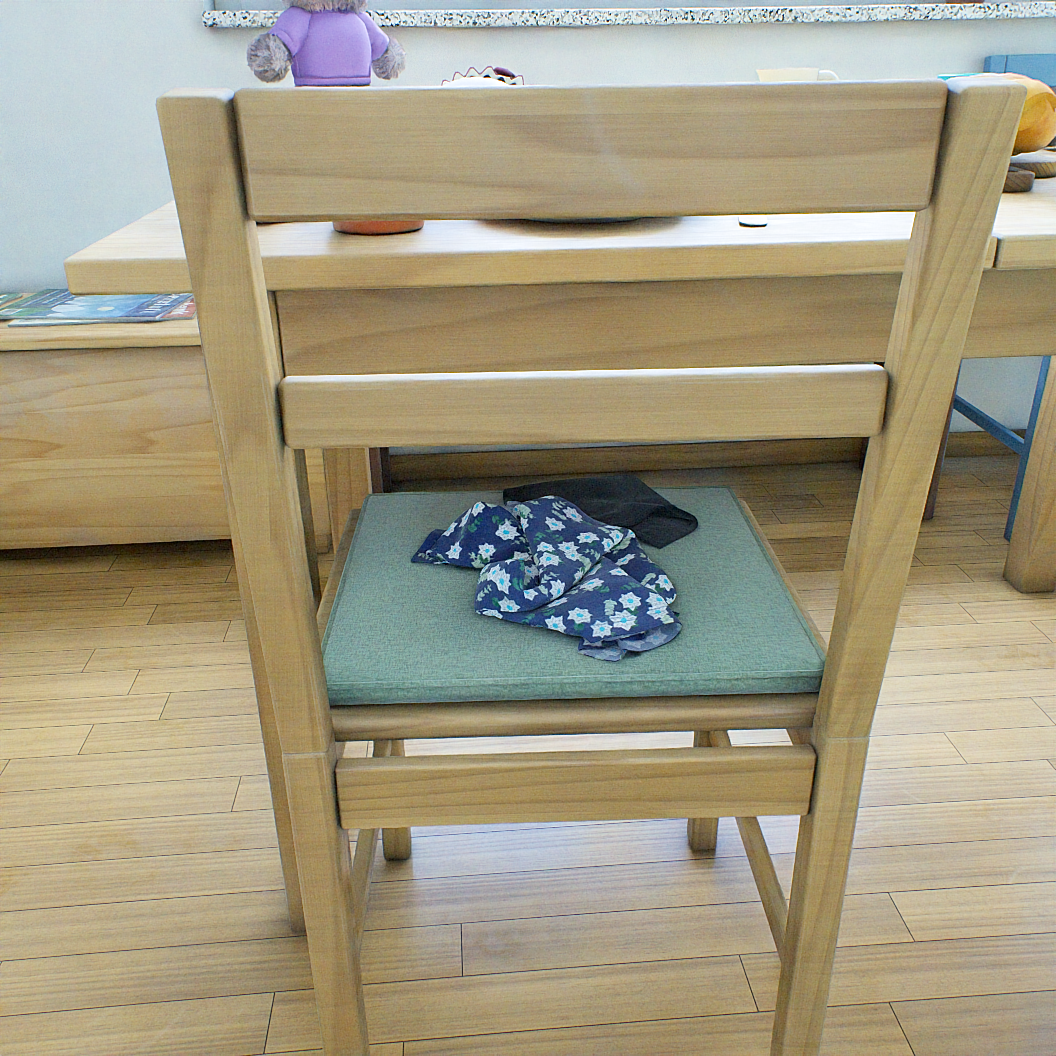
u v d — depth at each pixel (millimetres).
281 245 760
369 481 1600
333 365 832
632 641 746
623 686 712
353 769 686
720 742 1081
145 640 1653
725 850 1204
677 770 695
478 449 2266
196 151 464
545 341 839
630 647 734
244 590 914
